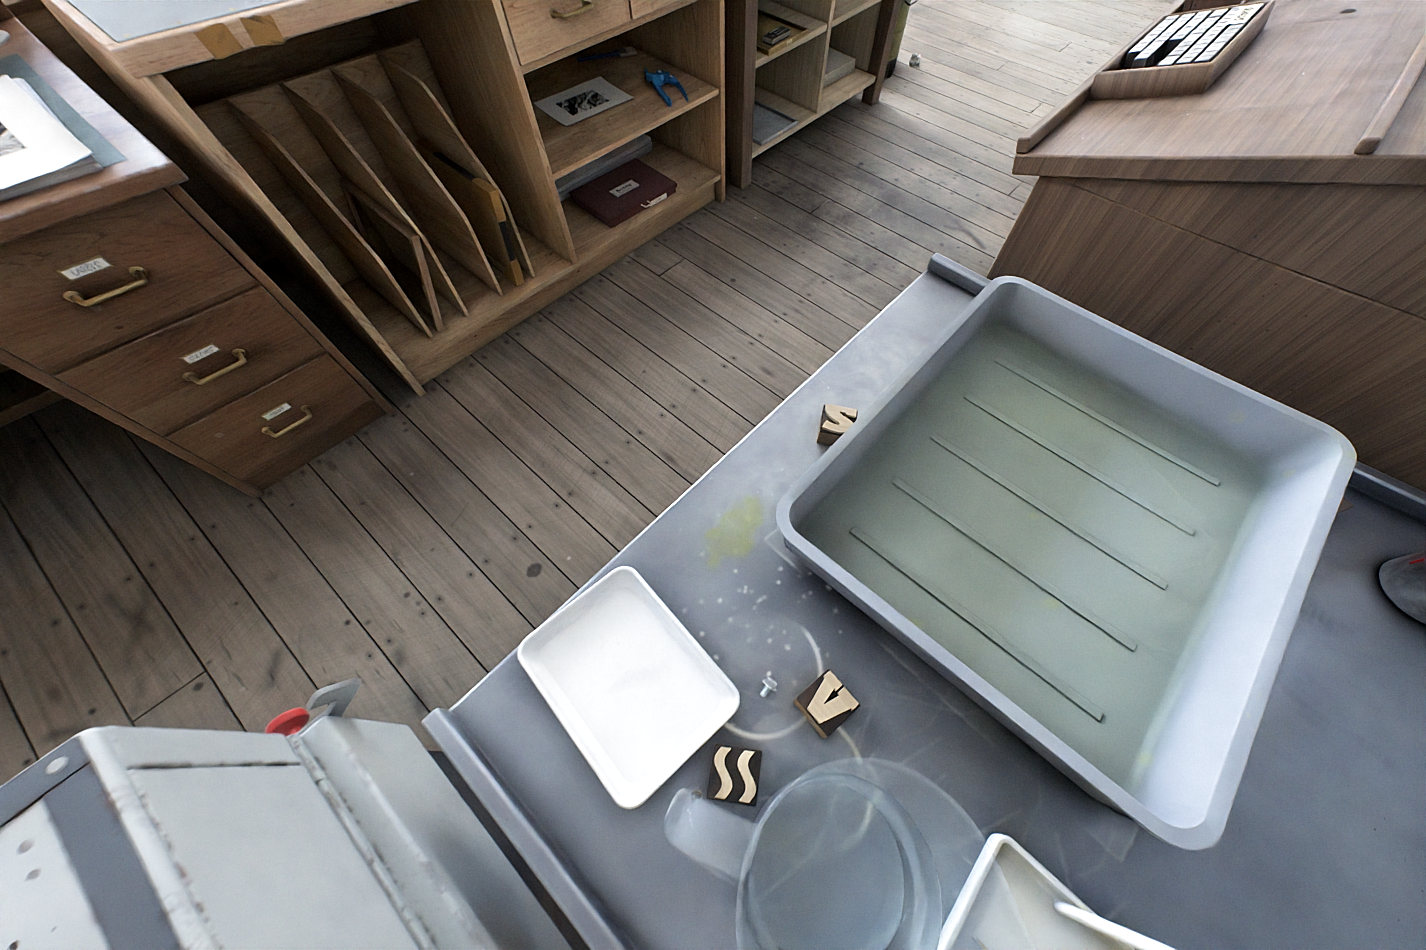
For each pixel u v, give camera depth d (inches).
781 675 15.94
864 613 16.94
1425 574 16.72
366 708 47.46
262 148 54.43
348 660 49.46
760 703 15.54
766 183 89.02
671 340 70.51
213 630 50.68
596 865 13.53
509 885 16.24
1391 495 19.10
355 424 61.40
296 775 13.75
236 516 56.52
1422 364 19.40
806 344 70.71
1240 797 14.67
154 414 46.48
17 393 57.26
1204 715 14.24
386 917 12.44
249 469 54.89
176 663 49.18
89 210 36.55
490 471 59.93
